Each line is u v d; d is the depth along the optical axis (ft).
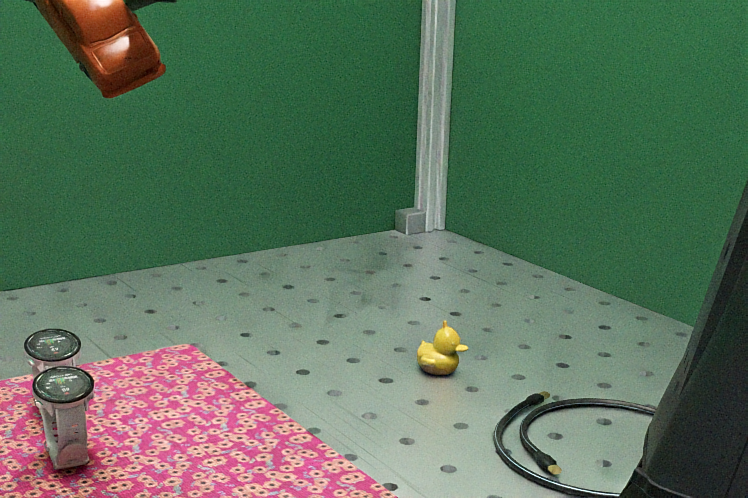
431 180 4.639
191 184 4.142
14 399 3.004
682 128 3.624
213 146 4.154
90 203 3.942
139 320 3.616
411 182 4.709
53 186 3.853
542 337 3.571
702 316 1.461
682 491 1.424
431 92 4.535
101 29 2.010
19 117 3.729
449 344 3.214
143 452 2.735
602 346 3.511
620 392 3.176
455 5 4.490
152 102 3.977
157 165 4.048
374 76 4.473
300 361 3.327
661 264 3.777
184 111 4.054
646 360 3.411
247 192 4.283
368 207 4.617
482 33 4.377
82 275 3.993
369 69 4.451
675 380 1.524
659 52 3.660
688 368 1.433
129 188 4.010
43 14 2.120
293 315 3.700
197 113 4.084
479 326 3.650
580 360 3.396
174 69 3.992
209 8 4.008
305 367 3.285
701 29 3.509
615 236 3.936
